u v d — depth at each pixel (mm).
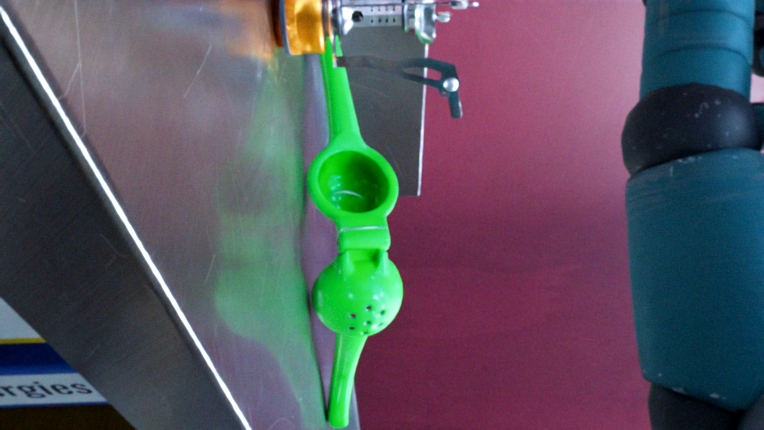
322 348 537
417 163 805
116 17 127
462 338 1285
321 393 516
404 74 347
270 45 316
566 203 925
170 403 212
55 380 456
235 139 231
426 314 1195
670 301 106
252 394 247
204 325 184
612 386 1526
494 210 934
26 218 127
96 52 118
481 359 1373
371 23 338
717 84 113
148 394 205
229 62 226
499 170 860
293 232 379
